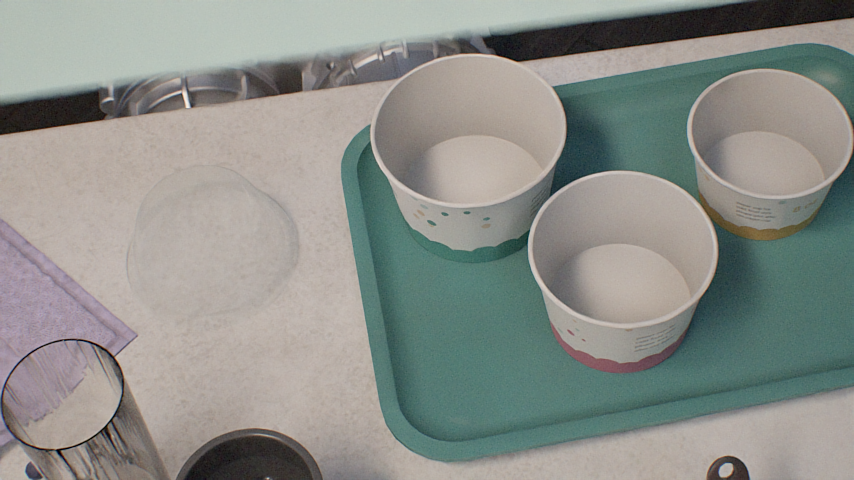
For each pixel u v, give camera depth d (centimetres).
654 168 95.6
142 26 7.7
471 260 92.1
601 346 84.2
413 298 91.4
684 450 84.6
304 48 7.7
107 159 99.9
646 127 97.5
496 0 7.7
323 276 93.2
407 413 85.9
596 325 81.9
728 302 89.5
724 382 86.3
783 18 218.5
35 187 99.0
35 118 218.8
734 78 91.7
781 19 218.4
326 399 88.2
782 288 89.8
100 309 92.9
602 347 84.3
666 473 83.8
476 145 96.4
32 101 220.7
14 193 98.9
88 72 7.7
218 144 99.9
